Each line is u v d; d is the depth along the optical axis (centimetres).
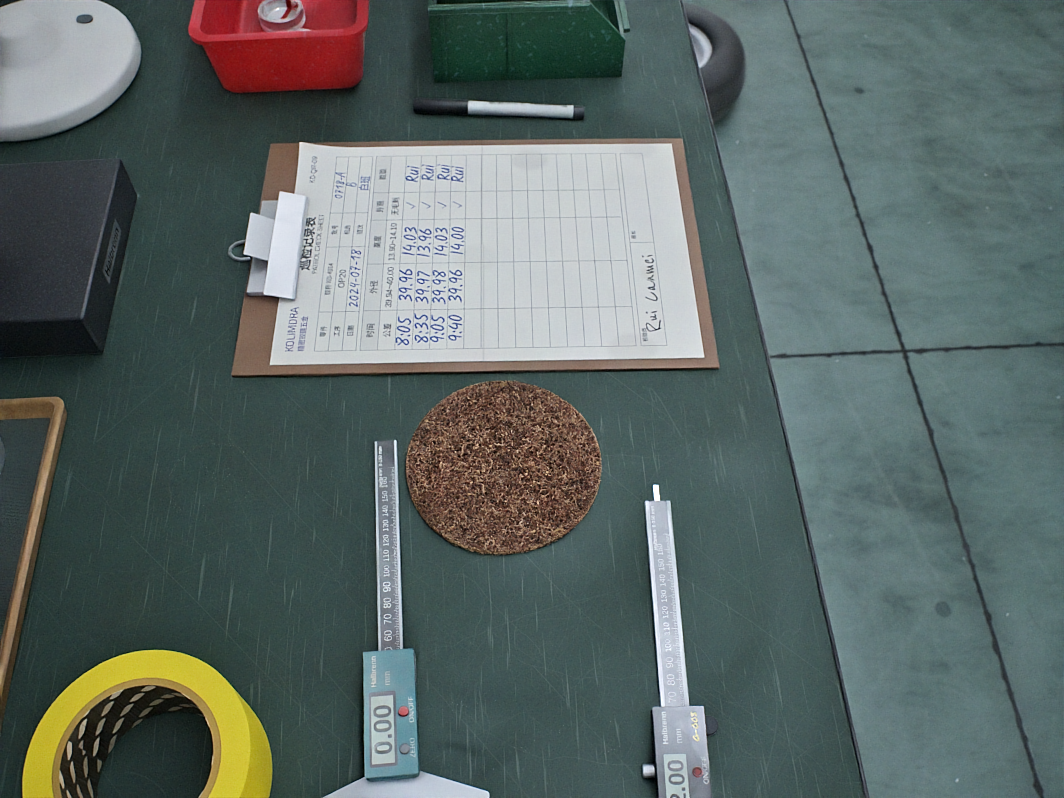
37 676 54.7
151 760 52.4
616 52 80.9
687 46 85.4
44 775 47.0
